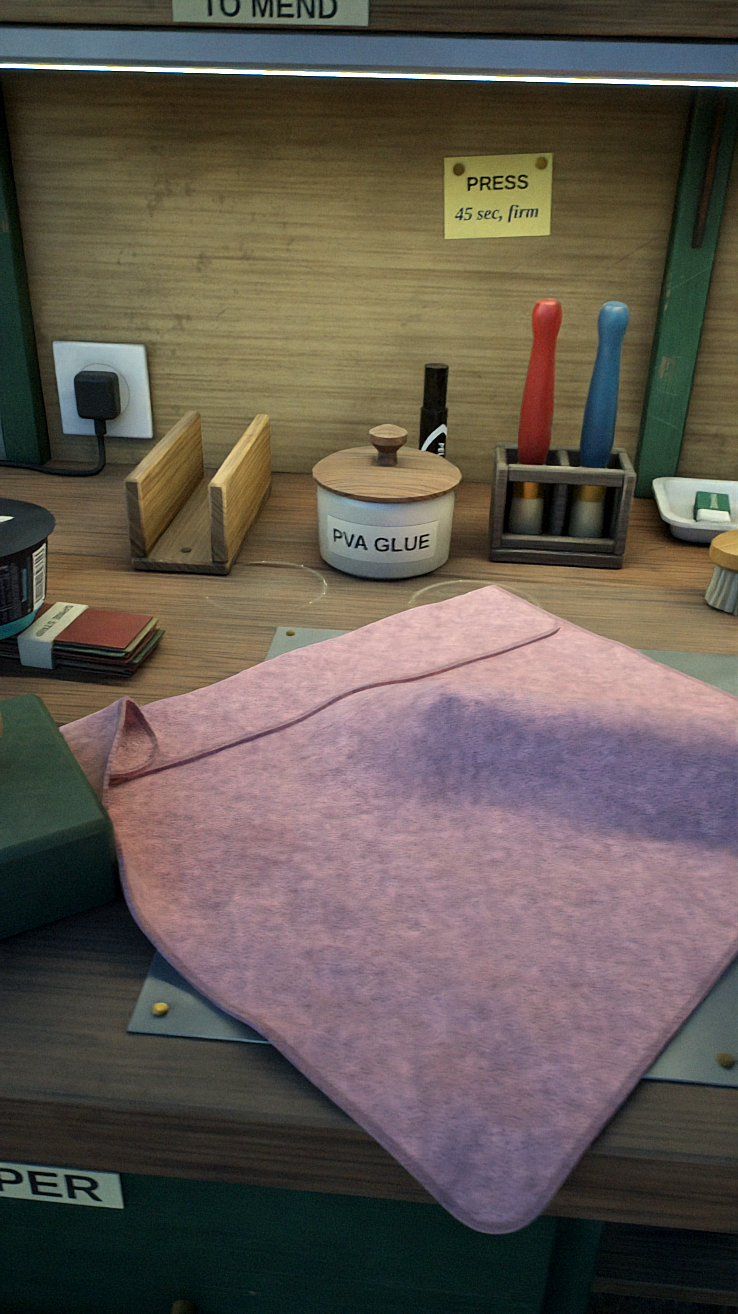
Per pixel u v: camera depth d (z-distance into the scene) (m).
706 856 0.462
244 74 0.783
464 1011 0.380
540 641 0.646
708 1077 0.361
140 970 0.400
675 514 0.856
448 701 0.505
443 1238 0.396
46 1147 0.363
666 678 0.607
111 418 0.893
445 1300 0.416
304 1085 0.355
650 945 0.413
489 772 0.493
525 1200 0.325
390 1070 0.357
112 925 0.422
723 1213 0.346
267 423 0.845
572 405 0.882
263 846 0.462
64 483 0.896
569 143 0.786
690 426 0.882
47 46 0.583
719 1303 0.925
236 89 0.788
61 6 0.569
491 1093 0.350
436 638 0.639
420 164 0.802
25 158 0.826
